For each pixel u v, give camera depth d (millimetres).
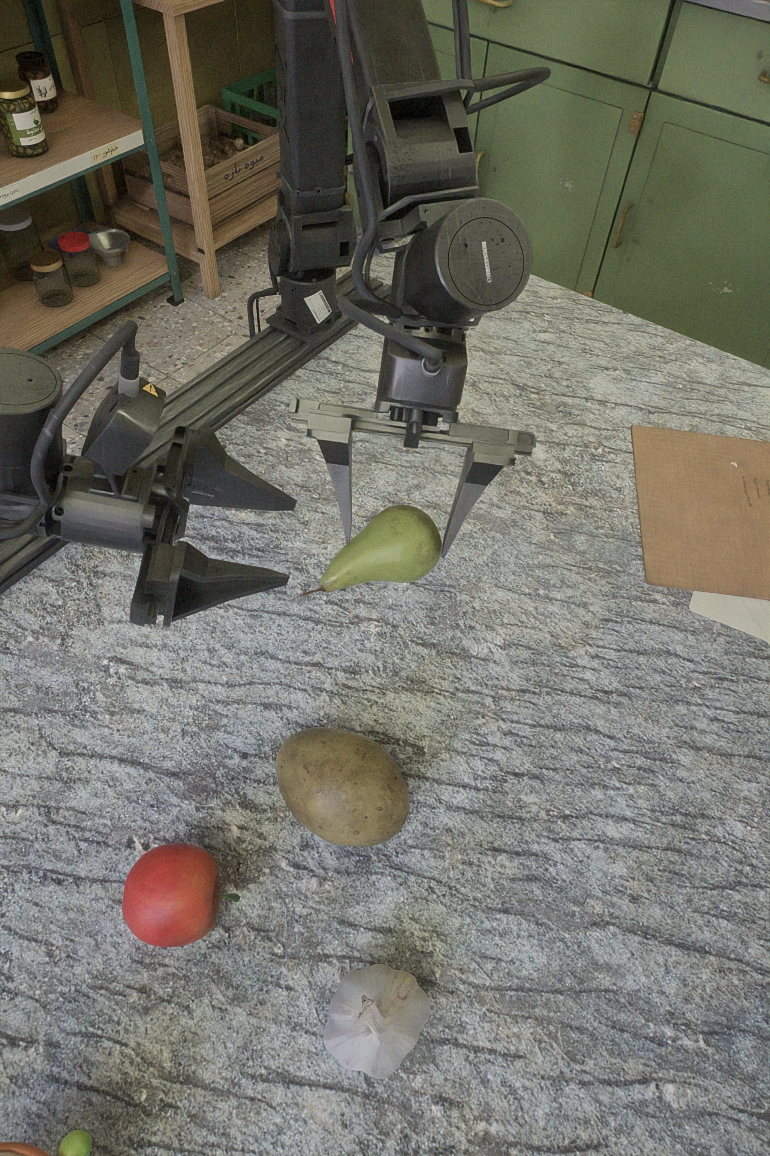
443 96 485
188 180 2056
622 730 598
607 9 1688
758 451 804
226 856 522
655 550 710
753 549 717
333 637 637
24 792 542
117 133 1877
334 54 634
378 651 630
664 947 501
